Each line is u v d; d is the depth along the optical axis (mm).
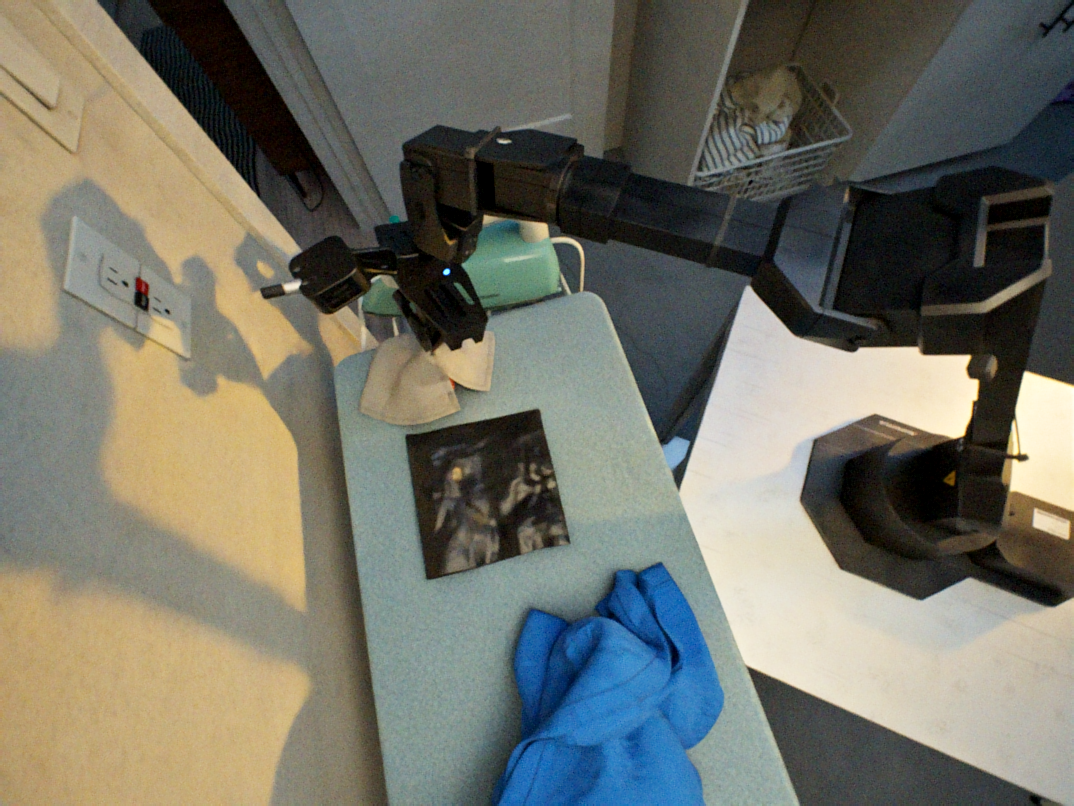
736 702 437
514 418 546
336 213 1844
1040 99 1505
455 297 398
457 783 426
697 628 444
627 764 336
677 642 419
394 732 444
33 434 268
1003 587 488
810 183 1699
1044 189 210
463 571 493
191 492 379
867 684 471
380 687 458
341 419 567
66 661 251
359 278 342
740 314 635
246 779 350
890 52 1342
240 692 369
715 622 463
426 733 442
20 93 314
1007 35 1225
